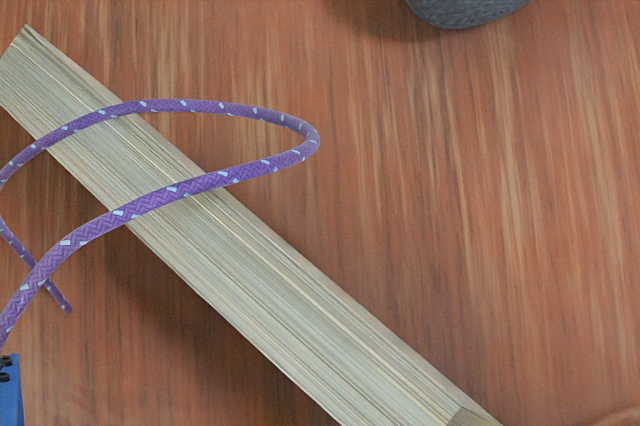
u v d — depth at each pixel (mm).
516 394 370
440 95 409
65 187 455
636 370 359
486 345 378
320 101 425
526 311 377
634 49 388
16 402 216
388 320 393
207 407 407
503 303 380
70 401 427
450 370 380
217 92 442
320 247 409
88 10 476
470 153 399
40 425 429
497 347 377
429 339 386
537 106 395
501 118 398
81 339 433
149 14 463
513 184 390
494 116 400
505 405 371
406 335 389
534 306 376
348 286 401
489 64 405
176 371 415
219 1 453
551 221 382
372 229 404
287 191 420
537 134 392
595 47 393
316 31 434
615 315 366
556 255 378
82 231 229
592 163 382
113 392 422
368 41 425
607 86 388
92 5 476
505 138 396
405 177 405
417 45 417
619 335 364
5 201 464
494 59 405
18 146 469
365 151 413
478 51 408
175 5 460
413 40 419
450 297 387
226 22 449
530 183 388
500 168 394
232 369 408
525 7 407
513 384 372
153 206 234
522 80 399
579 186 382
